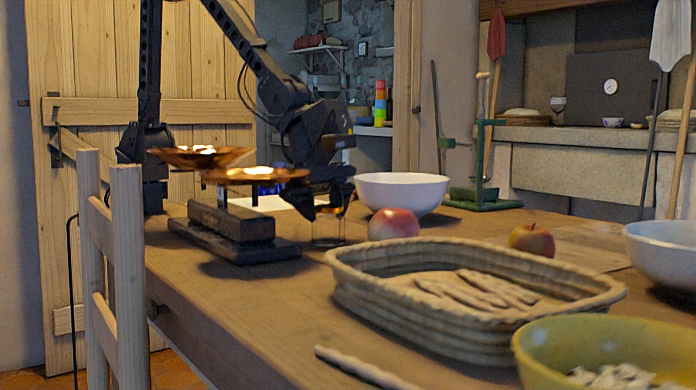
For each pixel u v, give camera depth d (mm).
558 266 735
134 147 1314
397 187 1217
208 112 2565
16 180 2312
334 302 748
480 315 551
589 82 3164
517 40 3481
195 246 1044
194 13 2505
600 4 2850
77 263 2320
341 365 552
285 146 6513
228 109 2620
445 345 586
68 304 2315
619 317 513
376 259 844
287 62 6496
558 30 3329
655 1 2873
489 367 562
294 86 1089
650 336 501
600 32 3123
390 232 942
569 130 2941
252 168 1042
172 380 2291
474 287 764
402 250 865
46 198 2230
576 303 582
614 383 463
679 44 2447
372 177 1390
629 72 2977
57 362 2311
